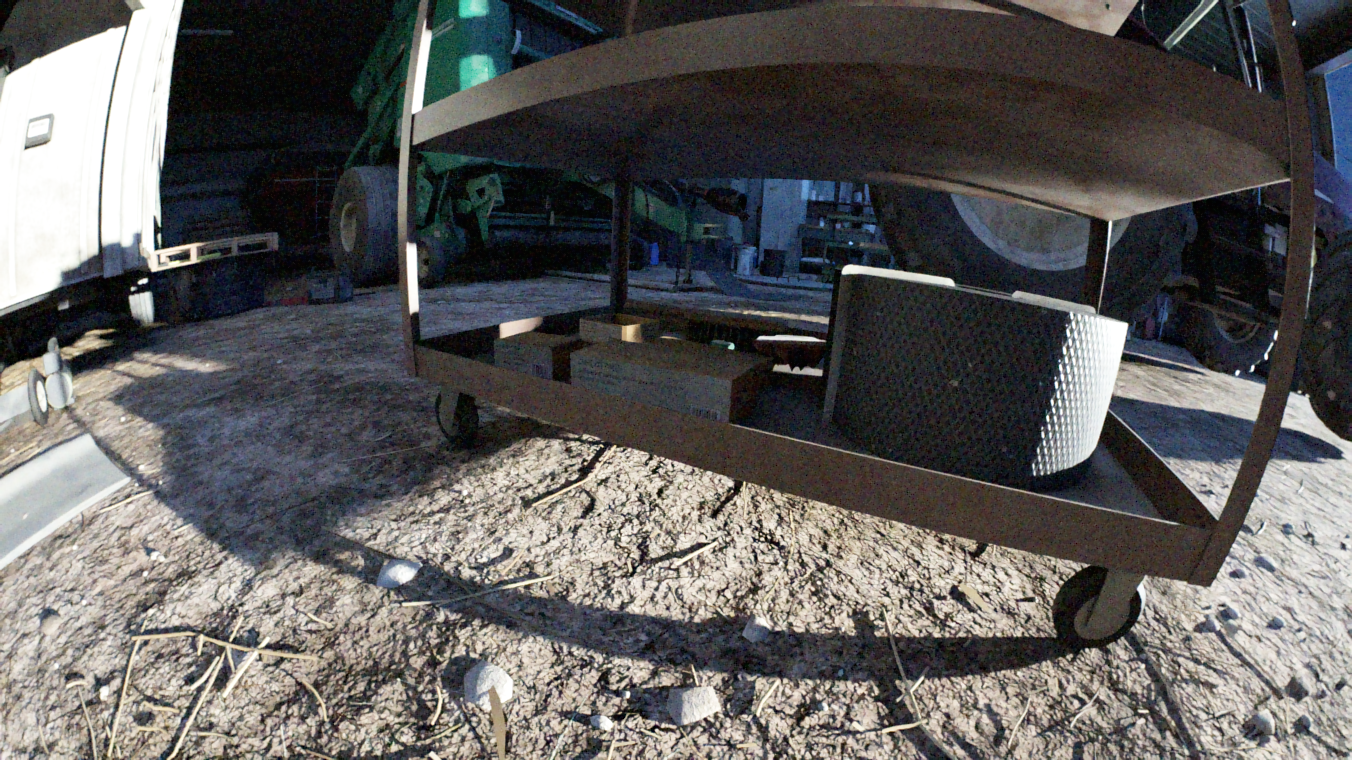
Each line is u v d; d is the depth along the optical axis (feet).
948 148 1.413
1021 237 5.583
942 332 1.238
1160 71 0.531
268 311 6.827
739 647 1.195
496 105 1.354
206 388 2.585
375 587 1.193
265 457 1.789
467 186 10.154
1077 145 0.981
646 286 10.665
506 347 2.037
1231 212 4.382
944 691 1.011
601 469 2.164
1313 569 0.965
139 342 4.163
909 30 0.782
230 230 15.838
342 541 1.360
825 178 2.490
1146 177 0.989
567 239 12.749
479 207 10.206
